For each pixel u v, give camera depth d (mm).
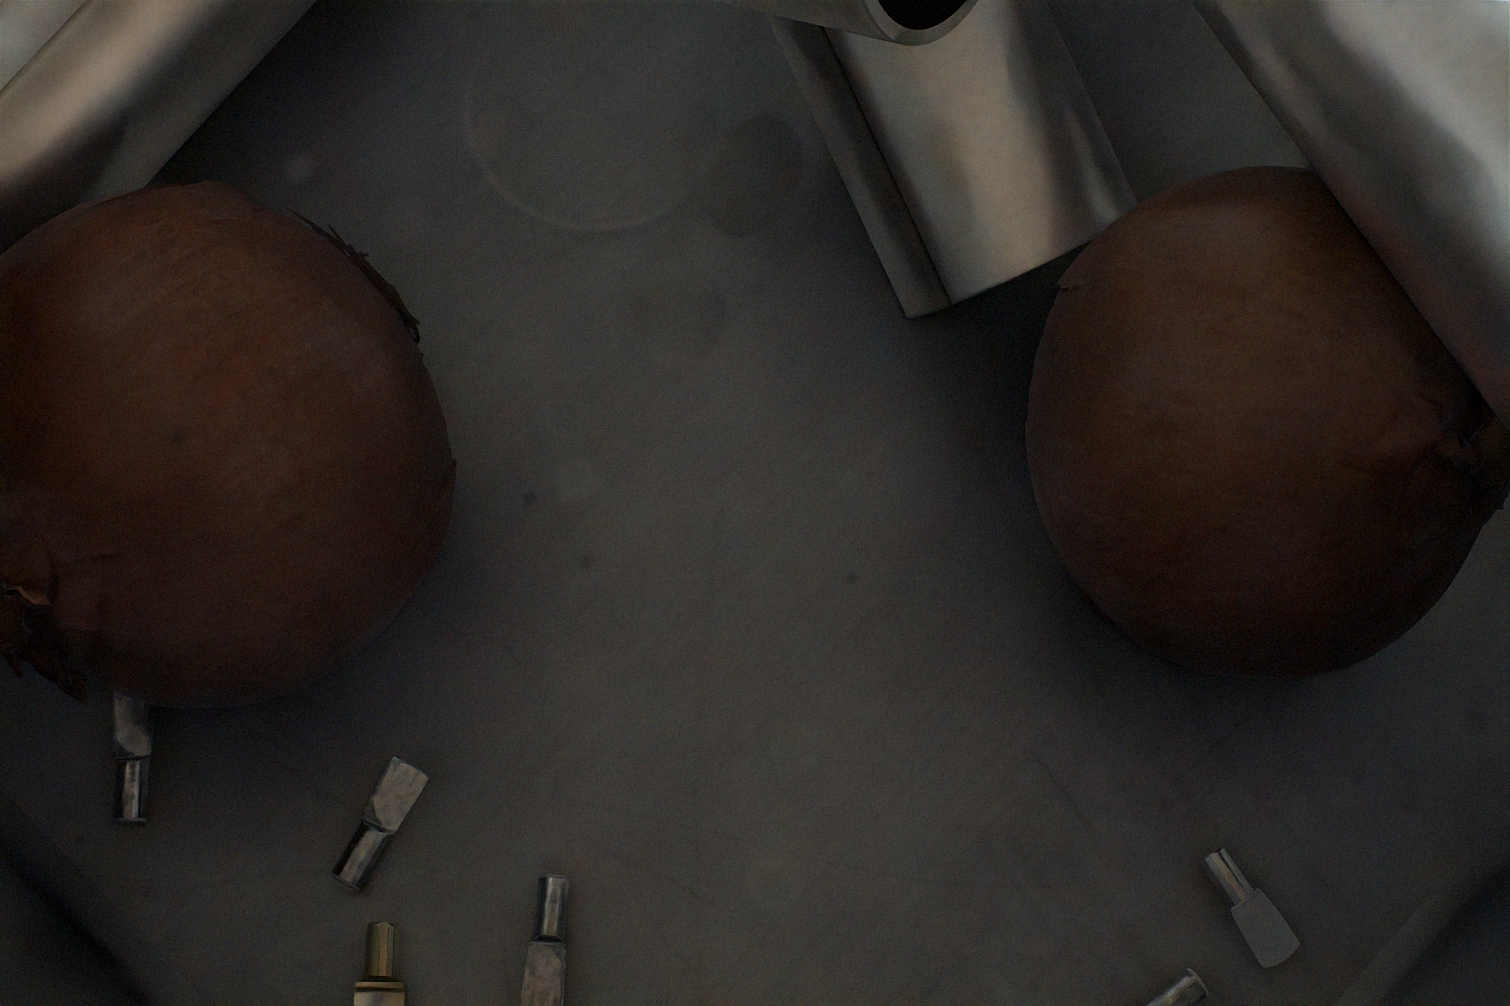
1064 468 348
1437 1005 349
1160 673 389
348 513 330
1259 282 331
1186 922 378
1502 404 301
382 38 415
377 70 413
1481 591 394
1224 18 344
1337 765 385
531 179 409
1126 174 412
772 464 396
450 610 388
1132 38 419
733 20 418
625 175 409
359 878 372
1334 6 322
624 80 414
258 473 321
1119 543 343
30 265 331
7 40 366
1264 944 375
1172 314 334
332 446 327
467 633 387
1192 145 414
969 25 363
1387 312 331
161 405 318
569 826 380
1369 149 316
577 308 403
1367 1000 374
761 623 389
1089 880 380
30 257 333
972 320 404
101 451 318
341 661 351
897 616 390
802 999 373
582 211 407
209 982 372
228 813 379
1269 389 328
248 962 373
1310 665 351
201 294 323
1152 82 417
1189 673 389
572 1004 372
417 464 341
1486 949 352
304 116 411
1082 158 370
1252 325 329
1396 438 329
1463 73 307
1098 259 351
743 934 376
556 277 404
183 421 318
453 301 402
